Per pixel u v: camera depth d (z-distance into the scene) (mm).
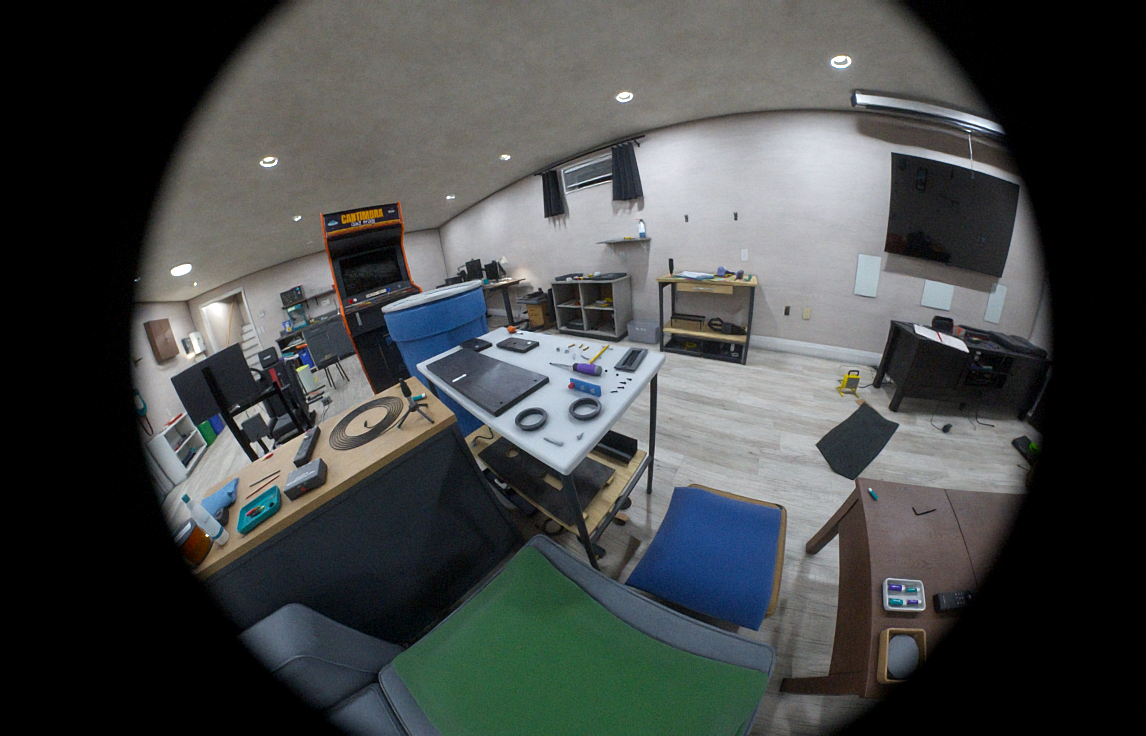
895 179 792
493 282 3952
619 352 805
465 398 627
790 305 1888
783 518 548
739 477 989
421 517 466
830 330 1701
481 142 1800
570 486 451
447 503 534
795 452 1016
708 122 1645
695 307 2502
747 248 1960
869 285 1334
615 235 2732
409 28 390
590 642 232
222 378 493
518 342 959
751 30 525
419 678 131
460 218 4529
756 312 2122
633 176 2190
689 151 1881
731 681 136
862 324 1474
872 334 1427
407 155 1555
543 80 1086
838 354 1693
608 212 2662
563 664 192
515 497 1056
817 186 1348
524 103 1325
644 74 1079
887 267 1175
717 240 2103
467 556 580
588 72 1052
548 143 2143
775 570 410
